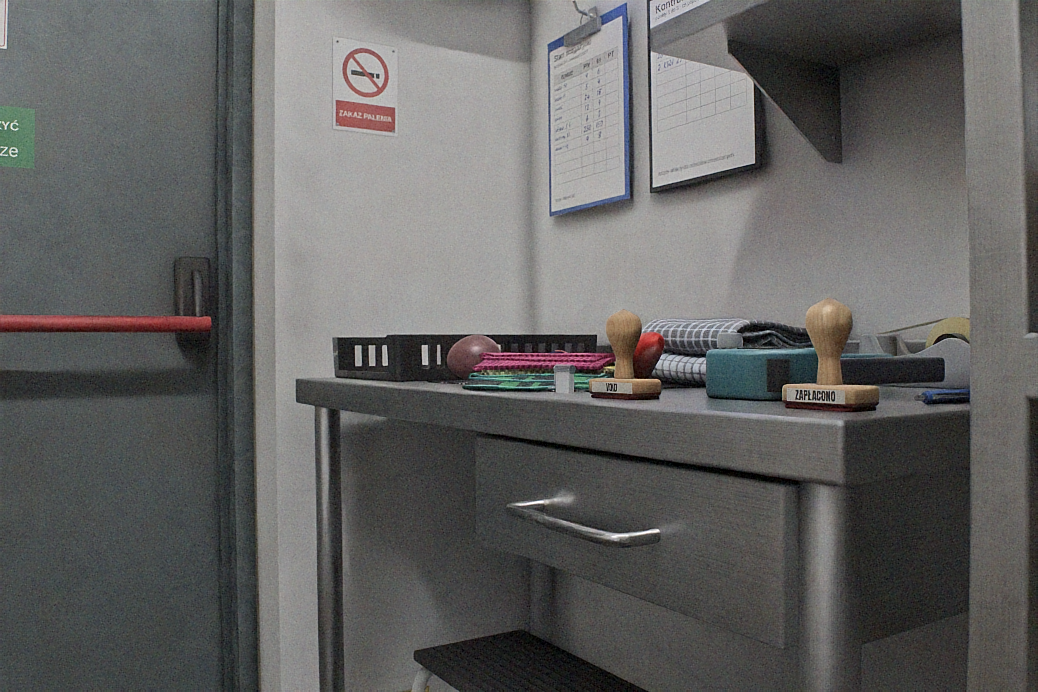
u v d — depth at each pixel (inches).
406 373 47.38
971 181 18.71
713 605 24.41
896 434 21.34
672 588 25.87
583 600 61.40
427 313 62.22
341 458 58.82
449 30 63.22
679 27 38.56
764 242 47.05
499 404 33.59
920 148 39.01
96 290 58.13
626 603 57.32
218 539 62.26
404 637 61.13
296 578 57.13
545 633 62.14
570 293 62.51
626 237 57.09
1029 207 17.79
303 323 57.51
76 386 57.45
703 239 51.04
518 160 66.23
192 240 61.44
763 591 22.83
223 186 61.89
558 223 63.72
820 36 38.06
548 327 64.94
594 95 58.33
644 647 55.77
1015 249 17.90
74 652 57.17
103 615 58.17
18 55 55.58
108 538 58.41
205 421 61.86
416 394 39.89
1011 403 18.00
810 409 23.82
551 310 64.58
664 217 53.92
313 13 57.89
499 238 65.33
